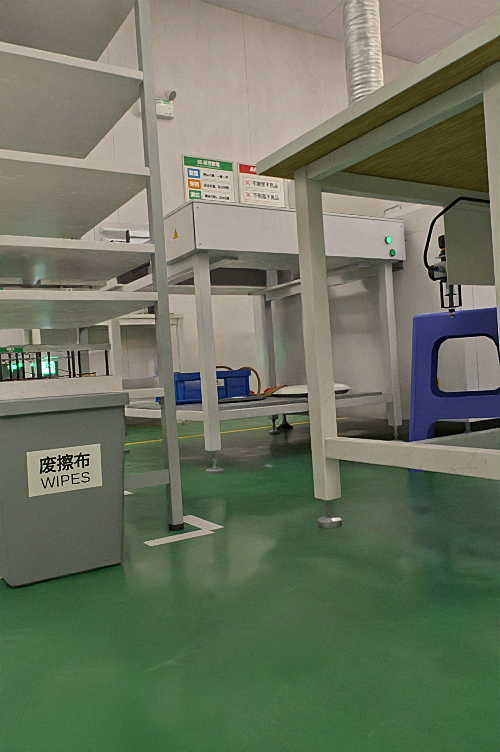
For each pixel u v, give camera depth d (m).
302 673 0.652
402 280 2.493
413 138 1.131
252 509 1.454
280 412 2.163
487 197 1.530
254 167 4.980
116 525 1.072
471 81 0.896
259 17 5.042
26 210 1.485
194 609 0.851
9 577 0.989
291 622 0.786
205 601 0.879
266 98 5.067
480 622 0.749
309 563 1.020
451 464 0.968
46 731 0.574
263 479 1.852
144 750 0.534
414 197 1.397
